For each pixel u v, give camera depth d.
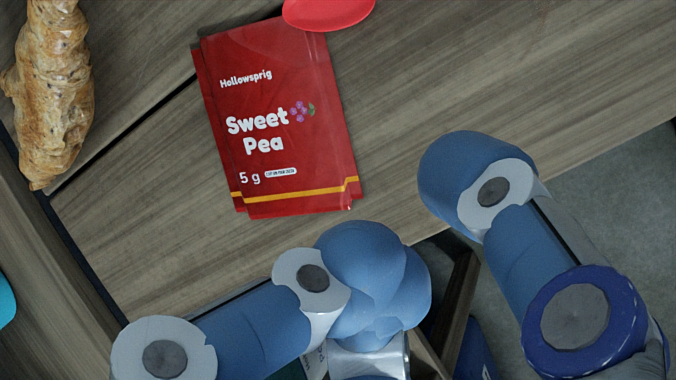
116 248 0.395
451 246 1.222
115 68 0.344
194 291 0.384
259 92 0.311
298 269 0.113
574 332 0.072
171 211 0.366
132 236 0.386
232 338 0.097
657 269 1.085
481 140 0.115
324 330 0.113
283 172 0.324
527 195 0.096
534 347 0.075
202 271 0.375
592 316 0.071
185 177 0.353
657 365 0.066
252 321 0.101
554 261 0.083
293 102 0.307
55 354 0.454
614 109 0.259
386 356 0.119
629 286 0.071
